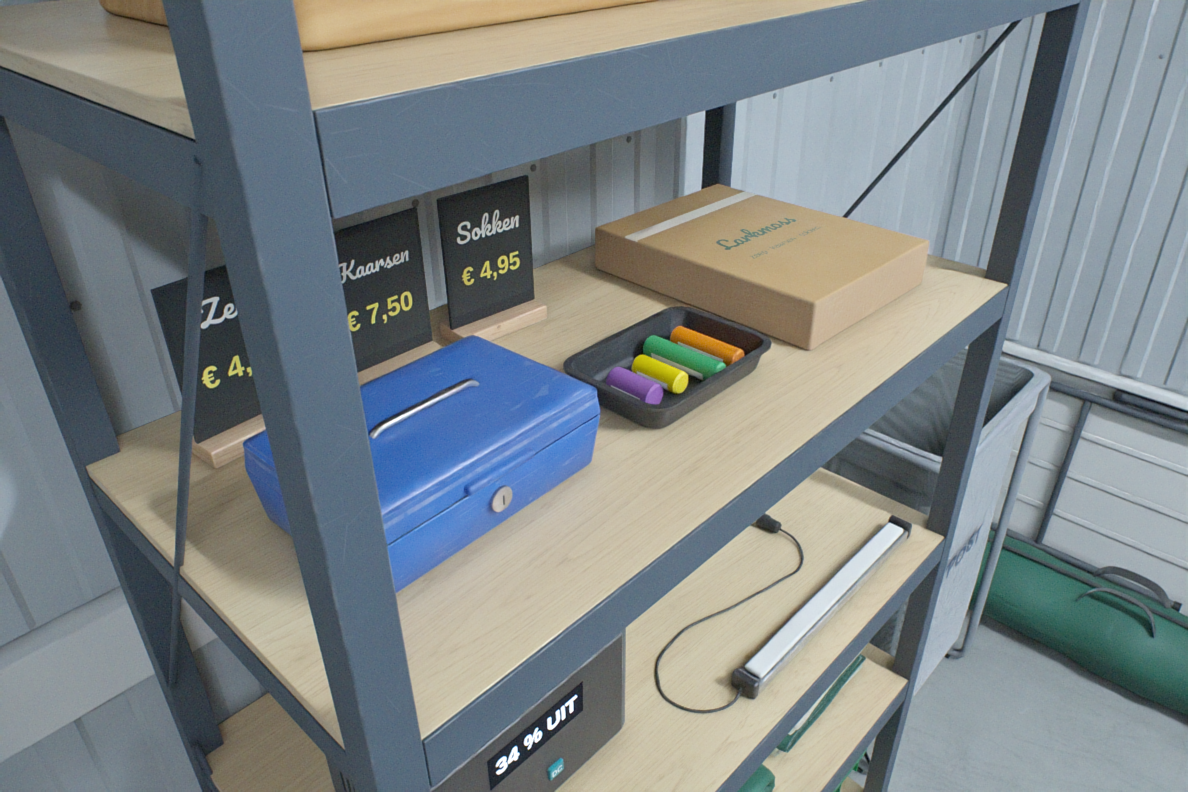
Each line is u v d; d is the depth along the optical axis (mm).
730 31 511
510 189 956
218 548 689
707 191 1259
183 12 306
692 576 1257
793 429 827
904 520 1319
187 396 482
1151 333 2097
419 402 704
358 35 462
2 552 855
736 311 1014
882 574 1256
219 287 751
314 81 386
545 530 703
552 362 946
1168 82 1882
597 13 567
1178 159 1928
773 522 1329
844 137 1816
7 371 797
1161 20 1853
